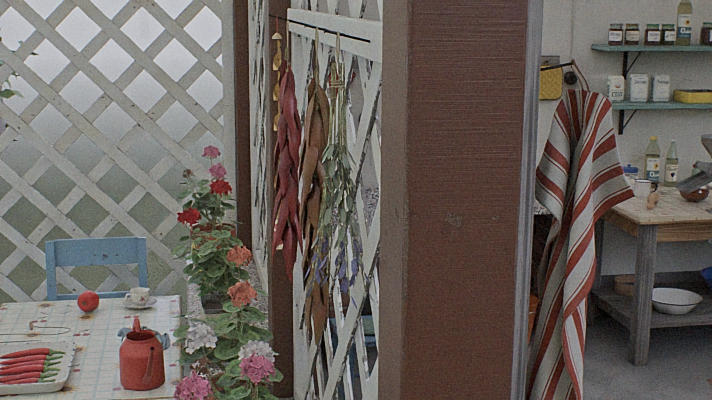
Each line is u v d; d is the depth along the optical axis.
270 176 2.355
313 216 1.506
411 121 0.918
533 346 1.945
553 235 1.868
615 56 5.153
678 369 4.712
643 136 5.281
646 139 5.288
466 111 0.926
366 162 5.033
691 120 5.312
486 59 0.918
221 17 3.687
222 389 2.255
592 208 1.827
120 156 3.739
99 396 2.570
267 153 2.411
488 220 0.954
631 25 4.992
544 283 1.968
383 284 1.045
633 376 4.624
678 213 4.581
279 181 1.921
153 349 2.442
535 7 1.730
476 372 0.987
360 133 1.495
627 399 4.361
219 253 2.711
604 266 5.406
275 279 2.409
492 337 0.981
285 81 1.856
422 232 0.944
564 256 1.881
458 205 0.945
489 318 0.976
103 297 3.673
